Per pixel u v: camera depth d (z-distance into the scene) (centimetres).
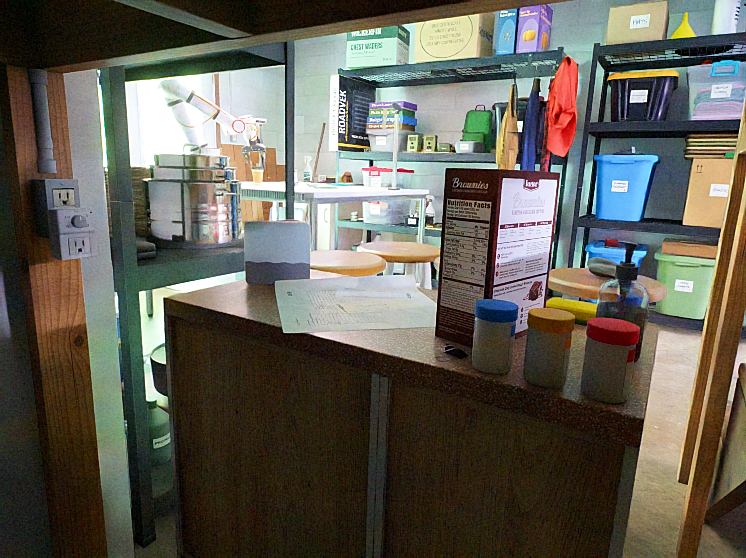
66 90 91.8
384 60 414.2
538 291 86.2
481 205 73.8
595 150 395.4
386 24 51.0
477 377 67.4
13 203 84.6
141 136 412.1
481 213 73.9
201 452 106.1
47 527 100.0
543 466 65.6
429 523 77.0
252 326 89.5
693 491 125.7
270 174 541.3
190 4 49.5
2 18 77.3
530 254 81.8
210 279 348.5
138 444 125.8
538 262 84.3
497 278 75.7
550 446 64.6
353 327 86.6
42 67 82.3
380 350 76.0
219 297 103.7
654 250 389.4
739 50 342.6
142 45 67.8
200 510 109.8
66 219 81.5
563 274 143.5
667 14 325.1
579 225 356.2
